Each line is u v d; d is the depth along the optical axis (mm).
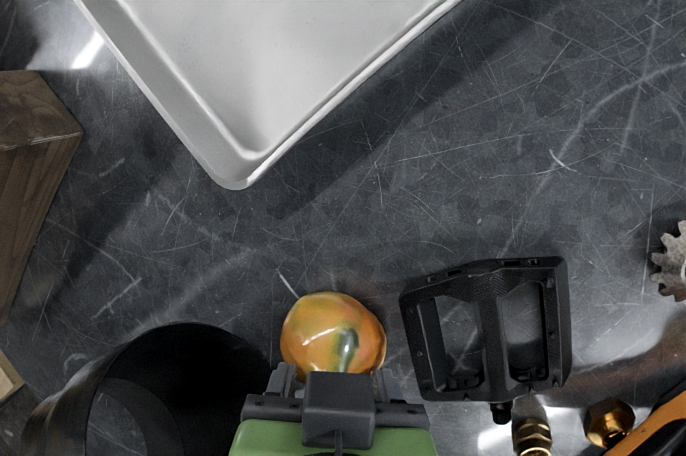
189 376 367
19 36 294
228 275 322
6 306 410
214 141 269
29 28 289
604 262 249
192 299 340
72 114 308
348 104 255
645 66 203
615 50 205
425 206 267
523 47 219
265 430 181
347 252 291
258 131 274
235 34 254
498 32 219
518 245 260
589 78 215
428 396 290
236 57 259
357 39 239
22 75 282
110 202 328
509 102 232
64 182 334
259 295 321
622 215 236
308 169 277
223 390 367
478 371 299
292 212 290
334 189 277
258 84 263
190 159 295
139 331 372
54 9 277
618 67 208
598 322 264
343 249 291
